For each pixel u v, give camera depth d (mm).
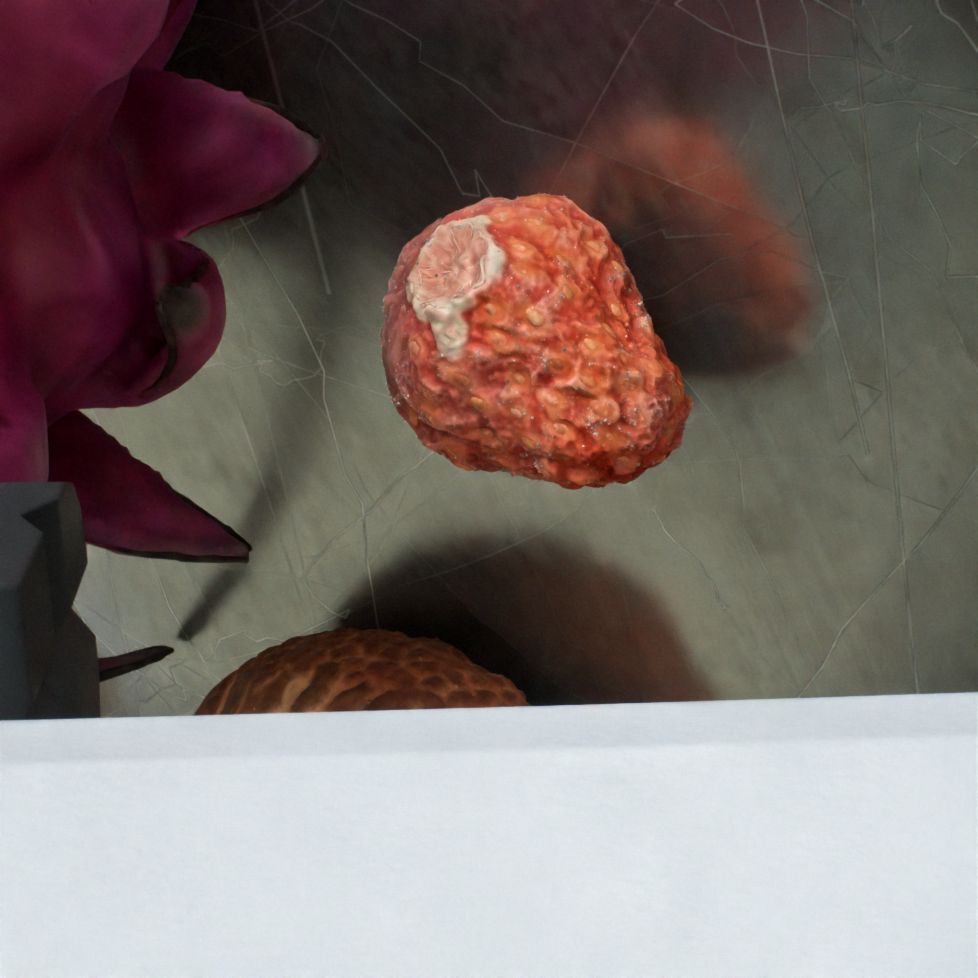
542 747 82
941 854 75
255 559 223
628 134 177
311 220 200
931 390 171
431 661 202
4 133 157
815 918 72
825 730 83
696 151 174
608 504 194
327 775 81
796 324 175
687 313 181
